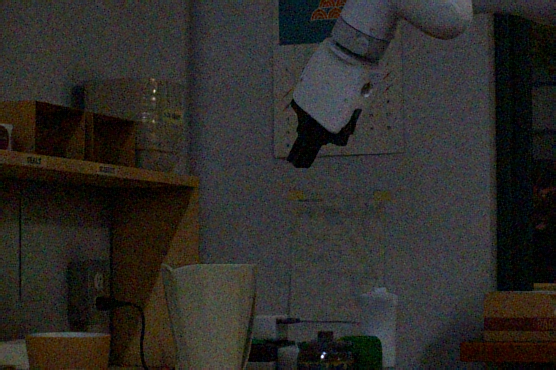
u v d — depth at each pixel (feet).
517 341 8.040
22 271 7.460
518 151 9.375
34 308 7.592
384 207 9.227
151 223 8.398
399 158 9.211
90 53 8.288
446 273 9.068
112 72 8.568
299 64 9.467
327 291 9.326
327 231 9.348
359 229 9.274
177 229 8.339
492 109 9.143
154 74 9.165
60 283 7.884
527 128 9.361
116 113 7.917
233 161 9.606
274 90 9.519
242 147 9.589
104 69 8.464
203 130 9.693
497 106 9.252
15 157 6.304
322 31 9.425
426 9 5.669
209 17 9.717
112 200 8.542
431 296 9.095
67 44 8.010
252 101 9.580
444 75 9.133
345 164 9.335
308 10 9.467
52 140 7.272
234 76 9.633
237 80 9.624
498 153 9.236
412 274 9.145
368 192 9.272
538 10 5.784
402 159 9.204
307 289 9.373
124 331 8.426
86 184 8.016
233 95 9.629
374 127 9.269
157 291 8.364
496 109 9.256
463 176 9.060
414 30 9.215
